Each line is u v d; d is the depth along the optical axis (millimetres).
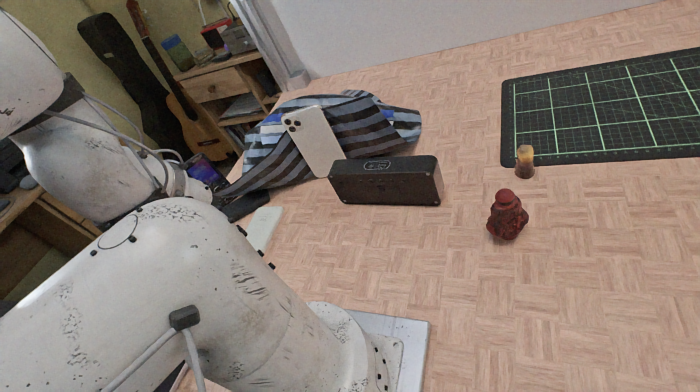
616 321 312
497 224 381
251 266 198
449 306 379
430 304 389
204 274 171
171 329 158
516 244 398
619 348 299
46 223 1484
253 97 1799
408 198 486
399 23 746
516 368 318
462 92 632
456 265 409
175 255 165
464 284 390
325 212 558
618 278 335
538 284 359
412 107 661
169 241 166
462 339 352
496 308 359
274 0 790
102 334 150
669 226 348
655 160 401
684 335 288
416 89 698
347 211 540
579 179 422
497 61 655
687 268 319
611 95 489
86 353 147
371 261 459
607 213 381
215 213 192
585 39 598
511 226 379
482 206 450
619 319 313
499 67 640
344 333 312
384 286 427
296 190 627
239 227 207
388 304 409
